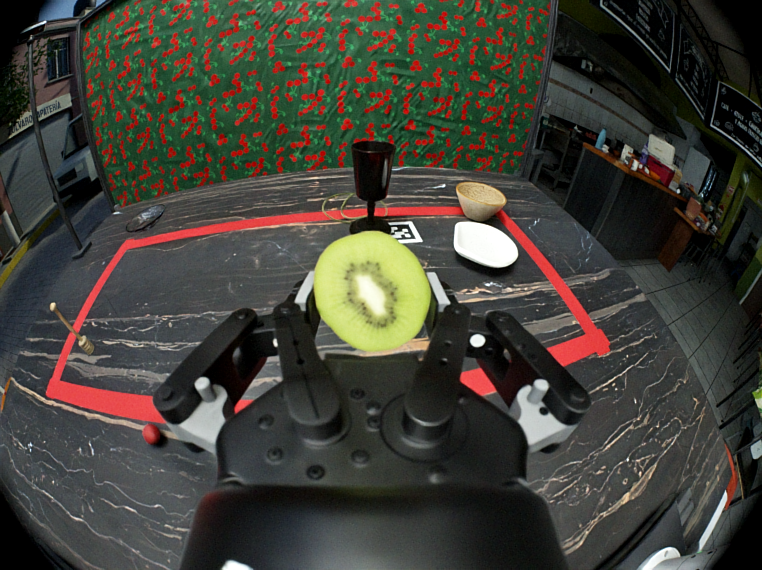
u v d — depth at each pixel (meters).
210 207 0.540
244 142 0.594
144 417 0.197
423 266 0.415
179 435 0.057
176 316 0.310
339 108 0.591
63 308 0.271
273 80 0.499
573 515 0.147
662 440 0.176
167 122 0.477
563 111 2.890
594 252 0.496
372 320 0.126
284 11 0.370
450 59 0.526
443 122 0.660
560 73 2.444
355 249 0.119
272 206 0.538
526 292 0.385
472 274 0.408
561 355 0.299
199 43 0.360
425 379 0.064
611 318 0.349
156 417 0.202
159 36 0.291
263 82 0.495
